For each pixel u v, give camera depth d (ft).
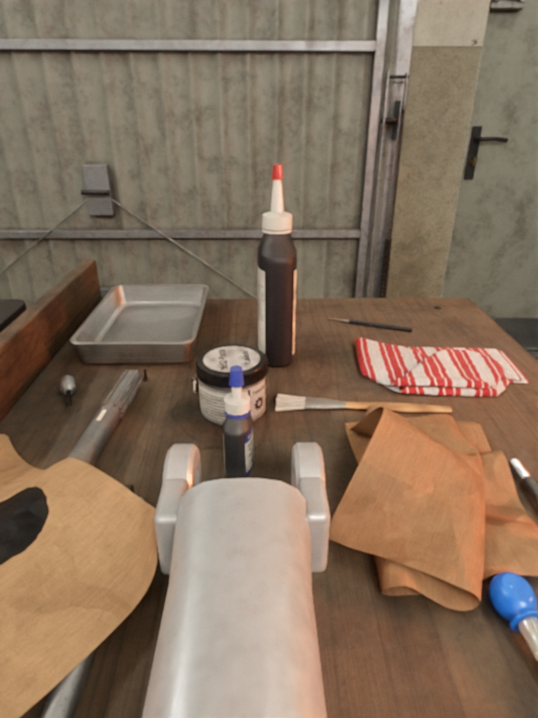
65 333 2.253
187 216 7.082
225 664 0.687
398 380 1.869
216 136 6.620
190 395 1.858
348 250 7.314
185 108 6.462
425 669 0.956
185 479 1.107
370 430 1.520
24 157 6.686
